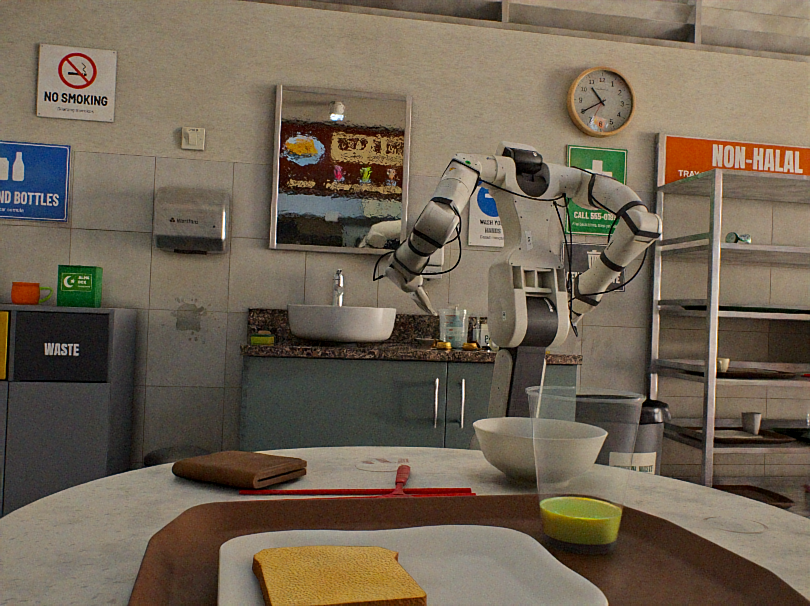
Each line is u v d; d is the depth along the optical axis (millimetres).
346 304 2968
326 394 2460
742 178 2823
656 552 570
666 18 3294
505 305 2113
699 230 3240
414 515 629
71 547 543
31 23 2769
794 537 641
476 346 2642
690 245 3216
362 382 2482
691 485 830
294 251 2933
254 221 2907
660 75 3213
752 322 3282
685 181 2949
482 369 2555
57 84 2777
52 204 2770
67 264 2785
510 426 886
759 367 3270
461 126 3056
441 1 3081
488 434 783
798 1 3356
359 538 529
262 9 2918
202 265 2871
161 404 2841
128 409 2747
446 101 3046
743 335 3274
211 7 2884
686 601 472
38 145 2763
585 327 3144
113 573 494
